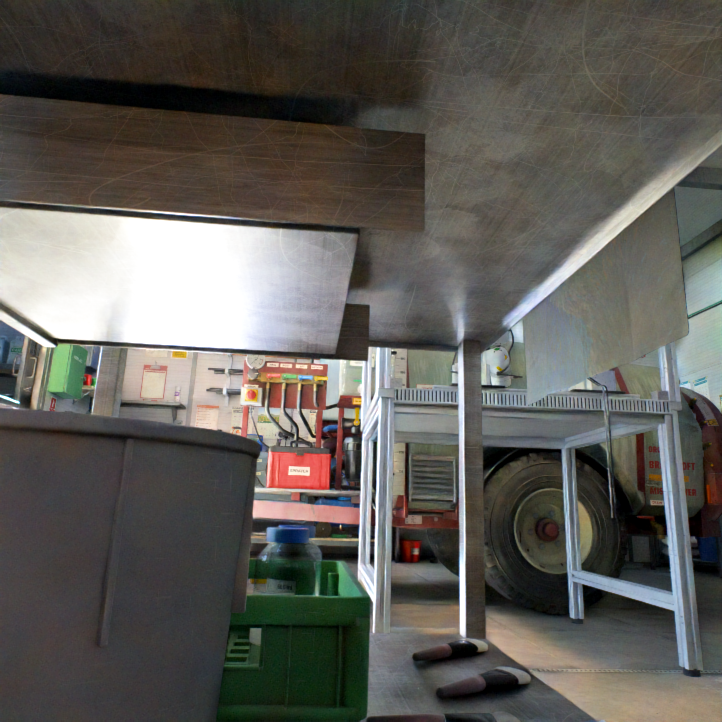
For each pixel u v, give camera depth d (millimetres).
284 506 3098
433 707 615
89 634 242
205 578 287
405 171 468
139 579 257
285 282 578
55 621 237
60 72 441
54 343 816
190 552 278
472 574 984
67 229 481
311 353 857
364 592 595
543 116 471
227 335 767
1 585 234
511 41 398
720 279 5509
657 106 455
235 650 786
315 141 467
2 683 228
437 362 2991
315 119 485
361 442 2887
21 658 231
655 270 577
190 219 460
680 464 1866
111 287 608
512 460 2869
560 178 557
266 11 380
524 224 648
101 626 239
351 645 548
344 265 533
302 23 389
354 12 379
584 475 2858
